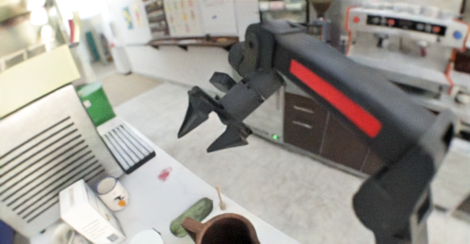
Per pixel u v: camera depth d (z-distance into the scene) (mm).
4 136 327
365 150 1313
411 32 797
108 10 4520
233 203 535
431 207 137
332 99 179
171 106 3157
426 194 141
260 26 233
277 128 1844
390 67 991
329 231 1184
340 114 174
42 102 388
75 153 491
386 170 143
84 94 1770
